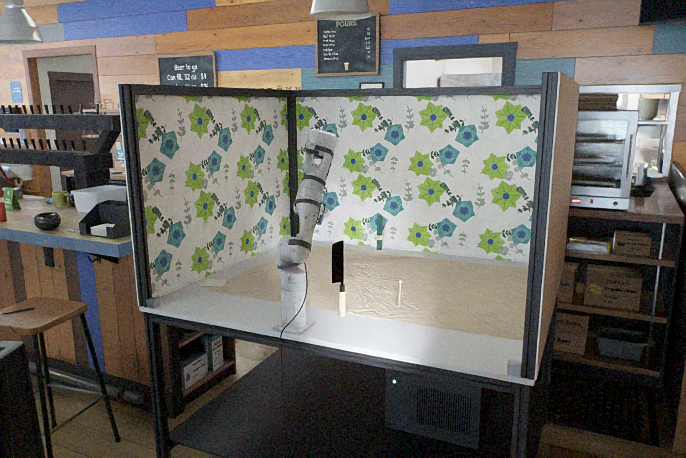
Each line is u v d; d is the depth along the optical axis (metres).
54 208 3.497
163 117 2.334
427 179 3.017
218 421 2.608
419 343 1.928
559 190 1.885
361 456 2.342
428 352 1.858
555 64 4.601
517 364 1.691
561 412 3.074
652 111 4.441
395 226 3.152
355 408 2.711
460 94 2.813
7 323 2.417
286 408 2.715
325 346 1.969
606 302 3.396
